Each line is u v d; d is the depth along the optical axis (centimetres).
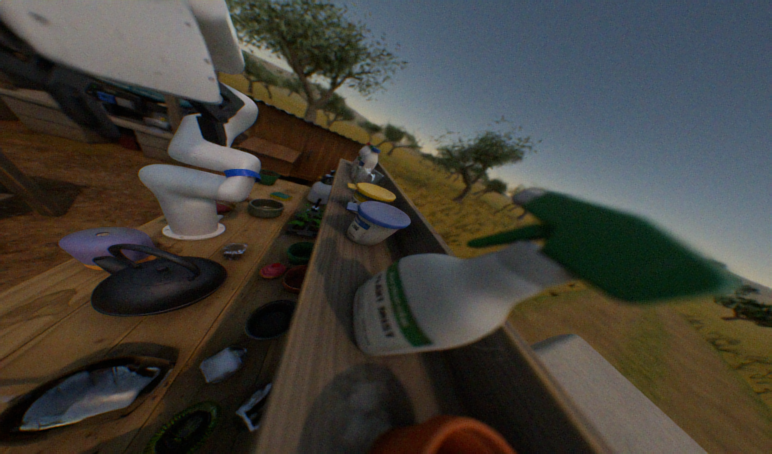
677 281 5.2
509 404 13.3
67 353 25.6
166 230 47.9
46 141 142.7
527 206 9.8
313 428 11.5
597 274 6.6
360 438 11.9
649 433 22.6
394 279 15.0
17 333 25.3
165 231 47.1
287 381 12.9
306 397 12.6
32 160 122.6
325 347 15.8
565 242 7.8
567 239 7.8
